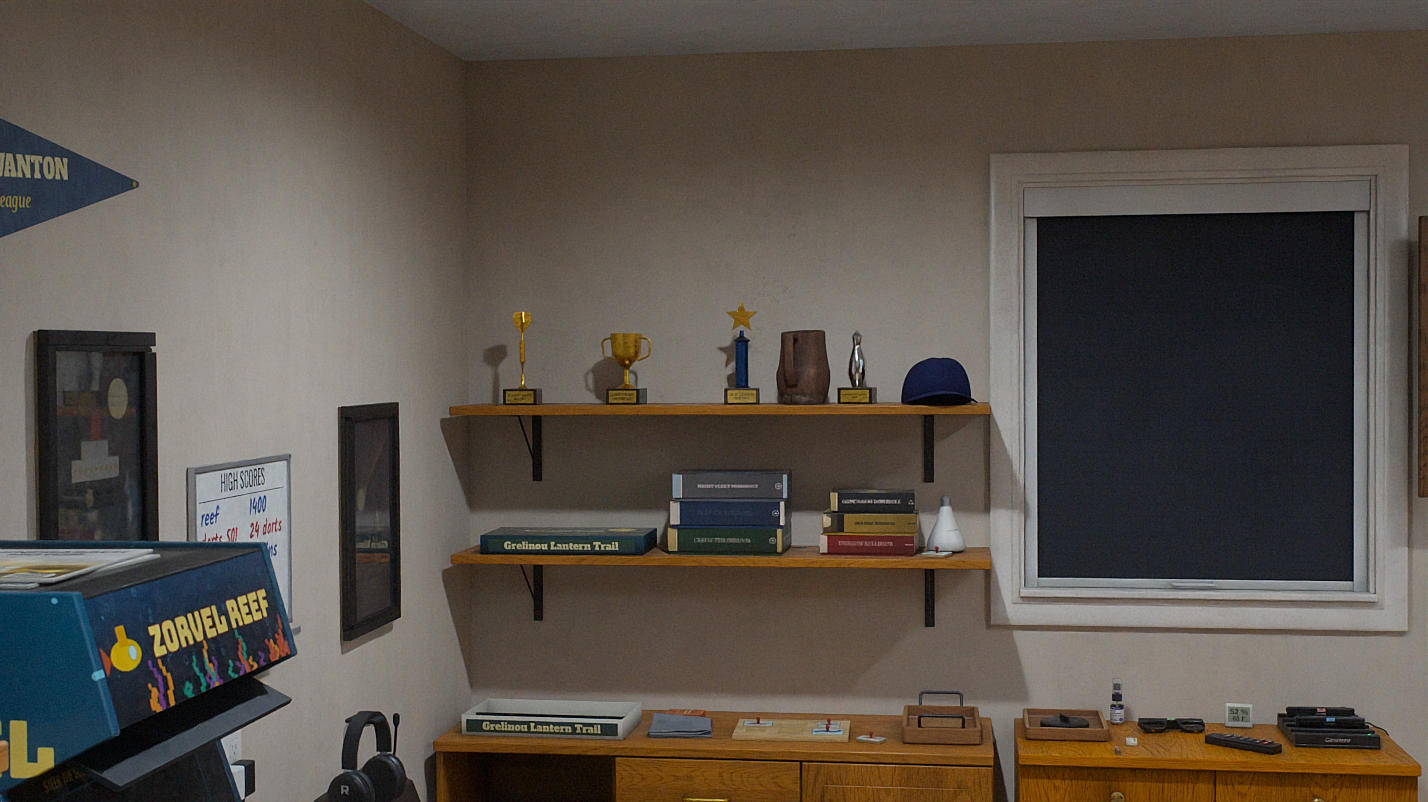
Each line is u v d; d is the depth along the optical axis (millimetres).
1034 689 4367
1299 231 4280
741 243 4445
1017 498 4351
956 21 4041
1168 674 4320
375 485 3803
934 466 4389
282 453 3315
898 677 4414
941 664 4398
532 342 4528
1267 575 4310
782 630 4453
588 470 4515
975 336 4367
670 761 4058
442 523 4323
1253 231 4295
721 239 4452
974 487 4376
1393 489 4222
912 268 4385
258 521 3182
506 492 4547
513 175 4525
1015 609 4357
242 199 3137
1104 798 3959
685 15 3947
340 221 3626
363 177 3765
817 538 4435
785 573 4449
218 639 2006
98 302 2617
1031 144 4337
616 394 4324
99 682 1730
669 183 4468
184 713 1988
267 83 3251
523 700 4380
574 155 4501
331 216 3575
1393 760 3889
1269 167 4249
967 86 4356
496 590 4557
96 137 2613
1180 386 4328
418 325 4139
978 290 4364
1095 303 4353
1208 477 4324
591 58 4489
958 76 4358
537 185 4517
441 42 4267
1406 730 4244
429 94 4231
